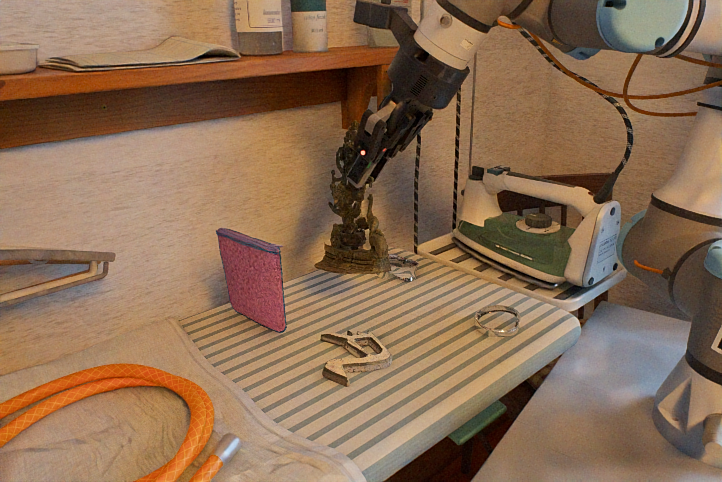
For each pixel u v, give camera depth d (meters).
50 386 0.597
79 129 0.777
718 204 0.607
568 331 0.722
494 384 0.625
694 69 1.287
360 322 0.748
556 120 1.570
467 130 1.368
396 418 0.568
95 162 0.821
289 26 0.973
